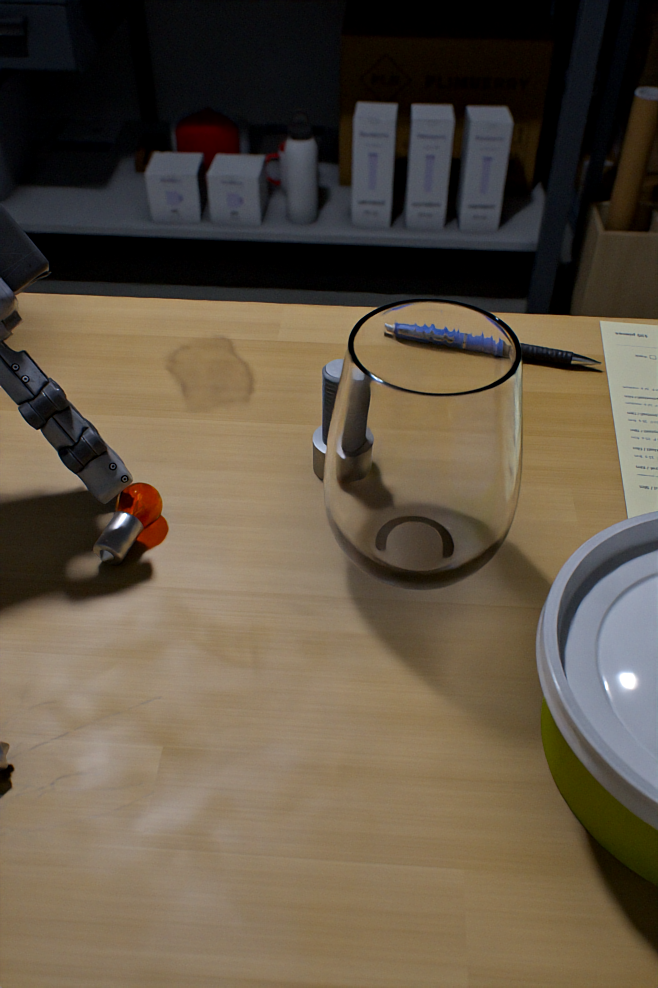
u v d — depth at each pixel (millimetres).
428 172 1872
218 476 483
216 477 482
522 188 2087
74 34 1669
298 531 453
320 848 334
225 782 353
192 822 341
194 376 549
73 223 1967
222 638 404
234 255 2273
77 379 546
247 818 342
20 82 2017
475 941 310
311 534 452
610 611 357
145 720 373
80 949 308
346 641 403
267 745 365
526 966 305
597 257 1861
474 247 1937
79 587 426
